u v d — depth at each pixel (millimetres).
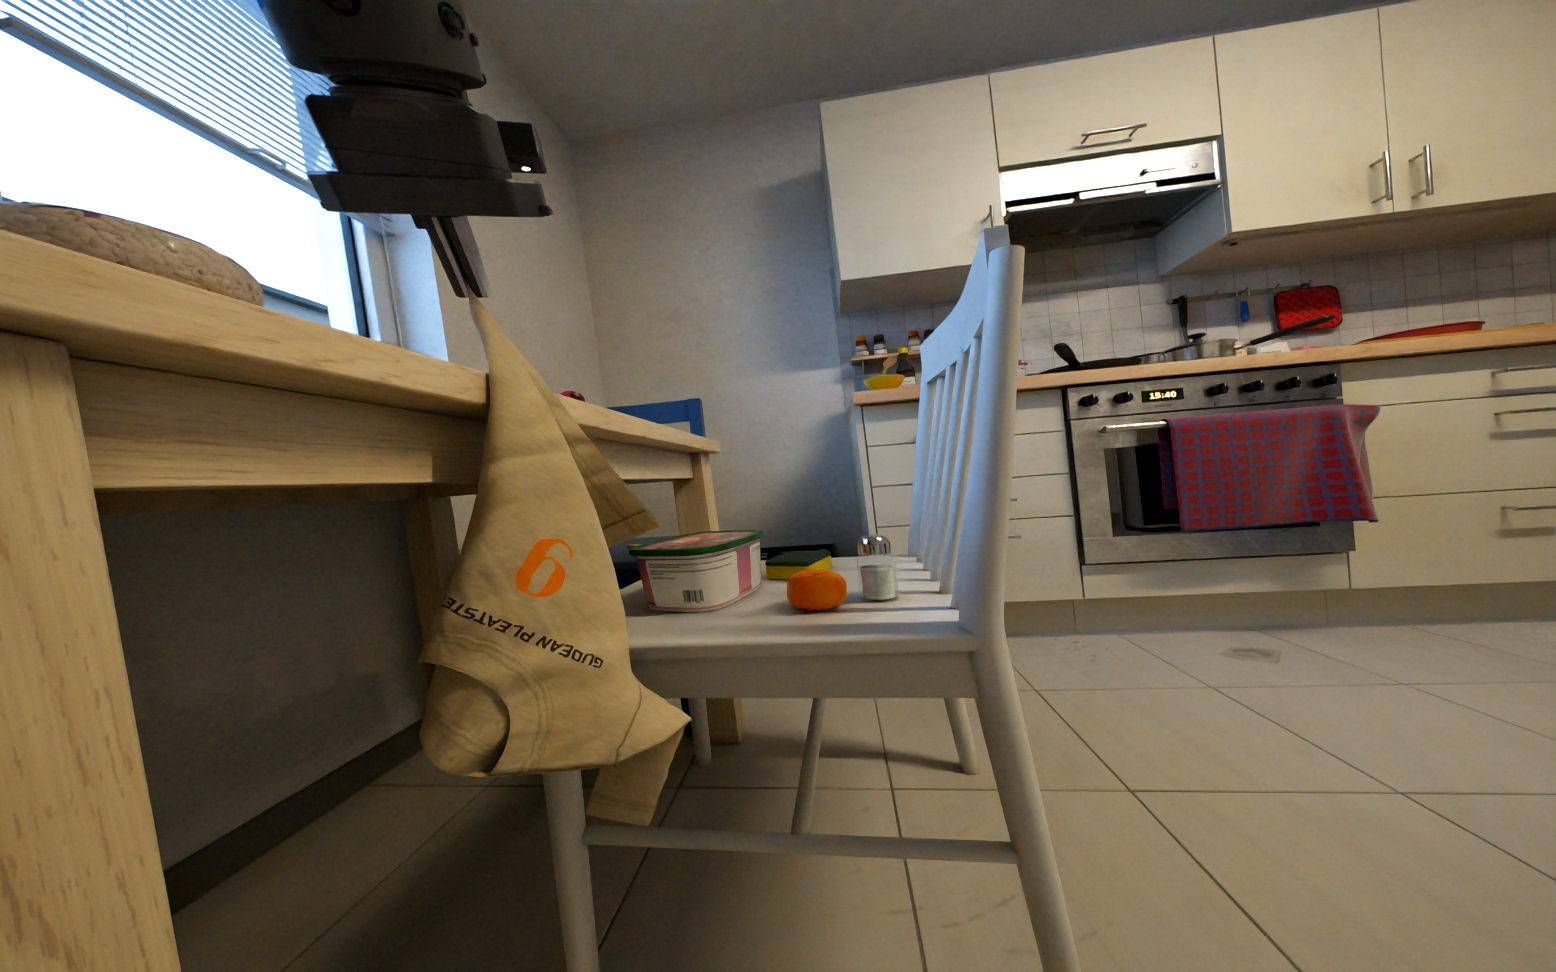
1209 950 474
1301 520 1124
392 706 939
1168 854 590
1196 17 1615
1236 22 1645
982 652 396
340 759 835
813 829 676
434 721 278
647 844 459
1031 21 1585
